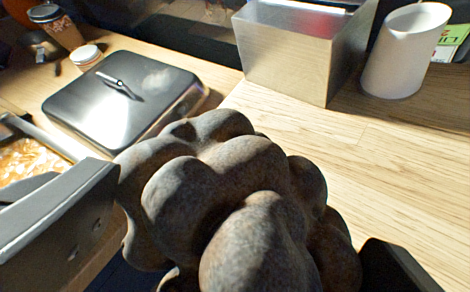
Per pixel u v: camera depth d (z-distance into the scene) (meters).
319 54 0.304
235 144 0.068
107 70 0.661
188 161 0.056
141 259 0.071
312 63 0.321
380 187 0.287
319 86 0.341
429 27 0.300
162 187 0.052
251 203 0.055
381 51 0.320
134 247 0.070
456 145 0.301
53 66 0.828
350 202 0.283
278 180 0.065
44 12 0.768
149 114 0.532
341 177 0.302
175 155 0.071
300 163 0.077
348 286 0.063
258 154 0.065
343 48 0.321
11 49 0.839
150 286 1.244
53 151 0.549
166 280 0.063
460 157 0.293
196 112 0.589
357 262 0.066
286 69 0.357
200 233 0.052
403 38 0.295
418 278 0.060
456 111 0.326
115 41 0.860
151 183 0.054
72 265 0.056
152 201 0.052
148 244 0.069
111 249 0.455
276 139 0.352
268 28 0.325
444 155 0.296
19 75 0.820
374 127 0.334
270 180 0.064
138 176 0.066
